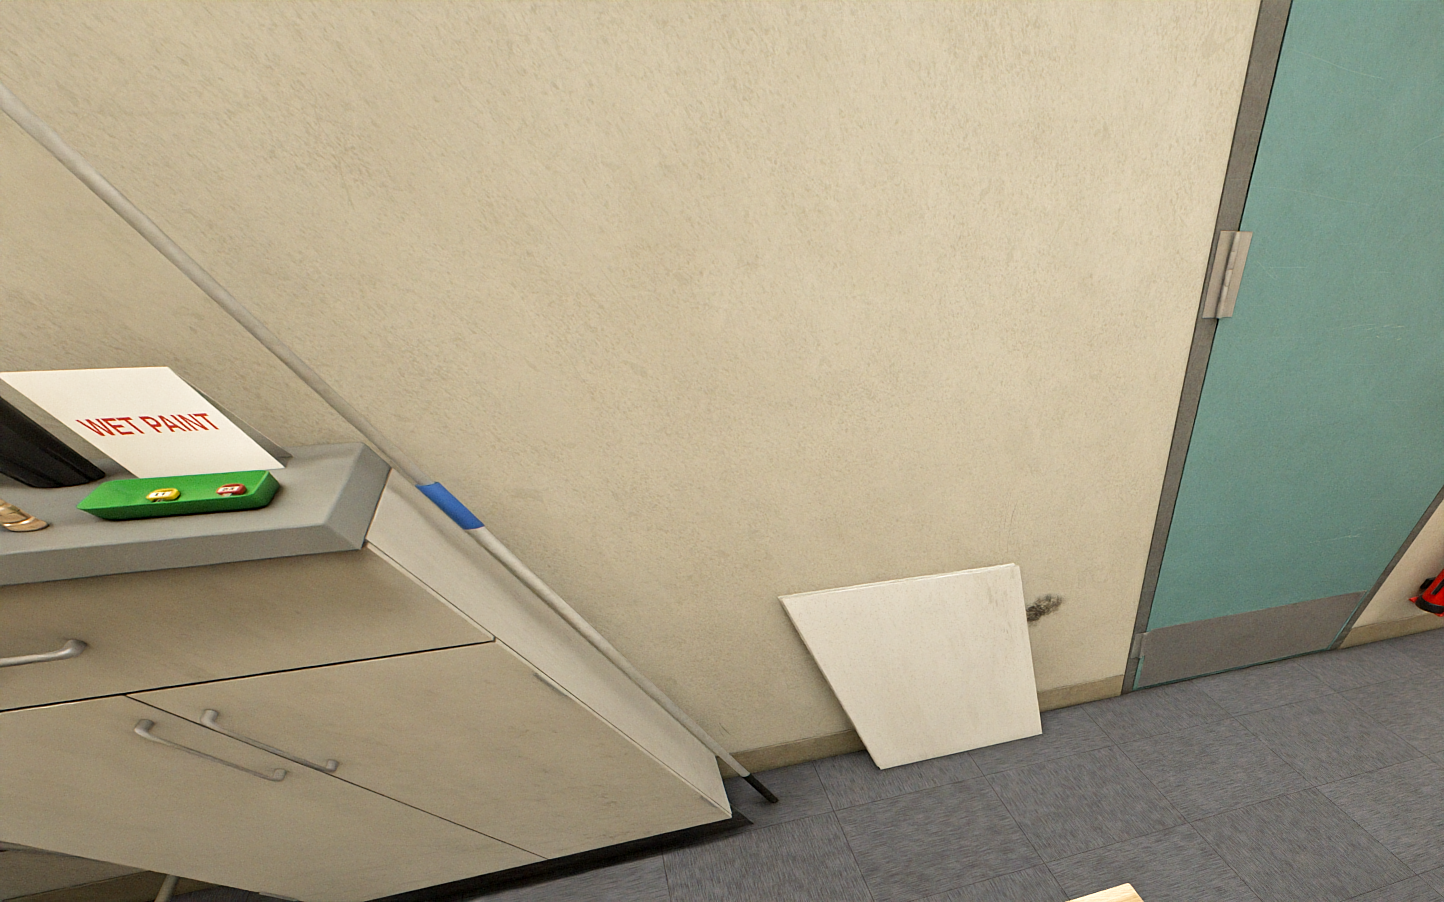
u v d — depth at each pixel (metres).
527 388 0.688
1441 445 1.276
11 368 0.552
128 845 0.809
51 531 0.513
